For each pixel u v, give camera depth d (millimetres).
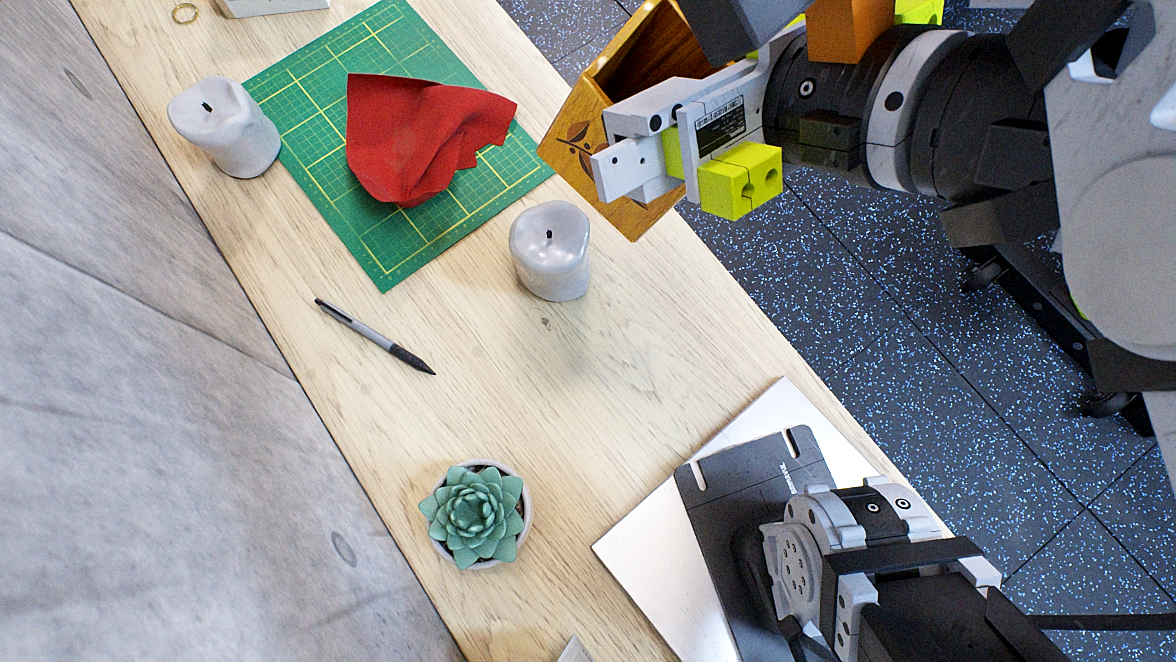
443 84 631
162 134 643
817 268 1359
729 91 247
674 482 529
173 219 534
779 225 1390
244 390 430
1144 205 130
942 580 313
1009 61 191
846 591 309
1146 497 1216
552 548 524
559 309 587
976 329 1318
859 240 1379
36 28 520
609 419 556
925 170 216
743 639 484
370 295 591
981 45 201
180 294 434
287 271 598
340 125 643
